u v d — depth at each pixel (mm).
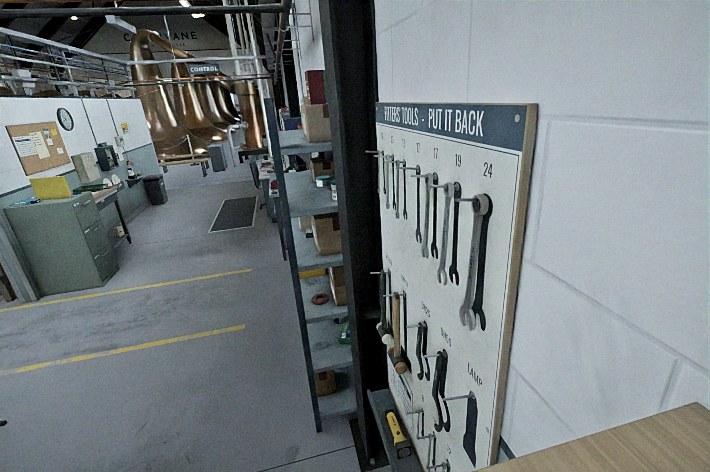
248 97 10978
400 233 1137
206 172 10340
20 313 3532
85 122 5218
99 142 5538
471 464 853
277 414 2192
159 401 2352
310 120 1524
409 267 1098
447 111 709
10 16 1731
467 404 824
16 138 3766
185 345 2886
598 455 298
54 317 3420
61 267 3776
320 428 2045
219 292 3665
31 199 3697
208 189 8203
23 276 3624
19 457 2031
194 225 5786
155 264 4433
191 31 27311
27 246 3628
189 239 5190
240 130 25422
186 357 2747
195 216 6256
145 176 7179
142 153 7203
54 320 3370
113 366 2705
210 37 27737
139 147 7095
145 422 2201
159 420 2208
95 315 3405
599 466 289
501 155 557
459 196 713
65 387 2530
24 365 2784
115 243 4782
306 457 1917
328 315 1791
